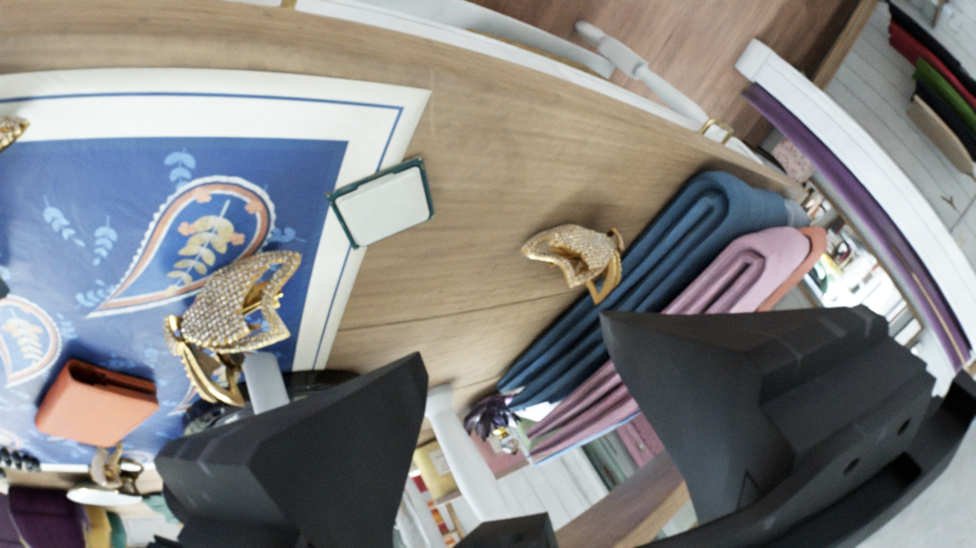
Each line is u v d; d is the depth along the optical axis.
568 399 0.357
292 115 0.116
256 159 0.120
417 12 0.707
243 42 0.091
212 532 0.050
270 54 0.098
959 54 1.229
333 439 0.072
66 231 0.092
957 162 1.281
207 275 0.143
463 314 0.277
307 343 0.215
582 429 0.345
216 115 0.102
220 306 0.127
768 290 0.257
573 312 0.364
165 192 0.108
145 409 0.163
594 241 0.236
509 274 0.263
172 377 0.178
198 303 0.129
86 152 0.082
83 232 0.097
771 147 2.584
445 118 0.146
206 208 0.122
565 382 0.373
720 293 0.276
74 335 0.120
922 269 1.052
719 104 1.889
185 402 0.203
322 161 0.134
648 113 0.250
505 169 0.183
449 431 0.356
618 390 0.323
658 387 0.082
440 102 0.140
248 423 0.065
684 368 0.068
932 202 1.574
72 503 0.217
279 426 0.062
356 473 0.075
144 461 0.244
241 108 0.105
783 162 2.166
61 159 0.078
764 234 0.267
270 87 0.105
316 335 0.213
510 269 0.259
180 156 0.104
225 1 0.102
